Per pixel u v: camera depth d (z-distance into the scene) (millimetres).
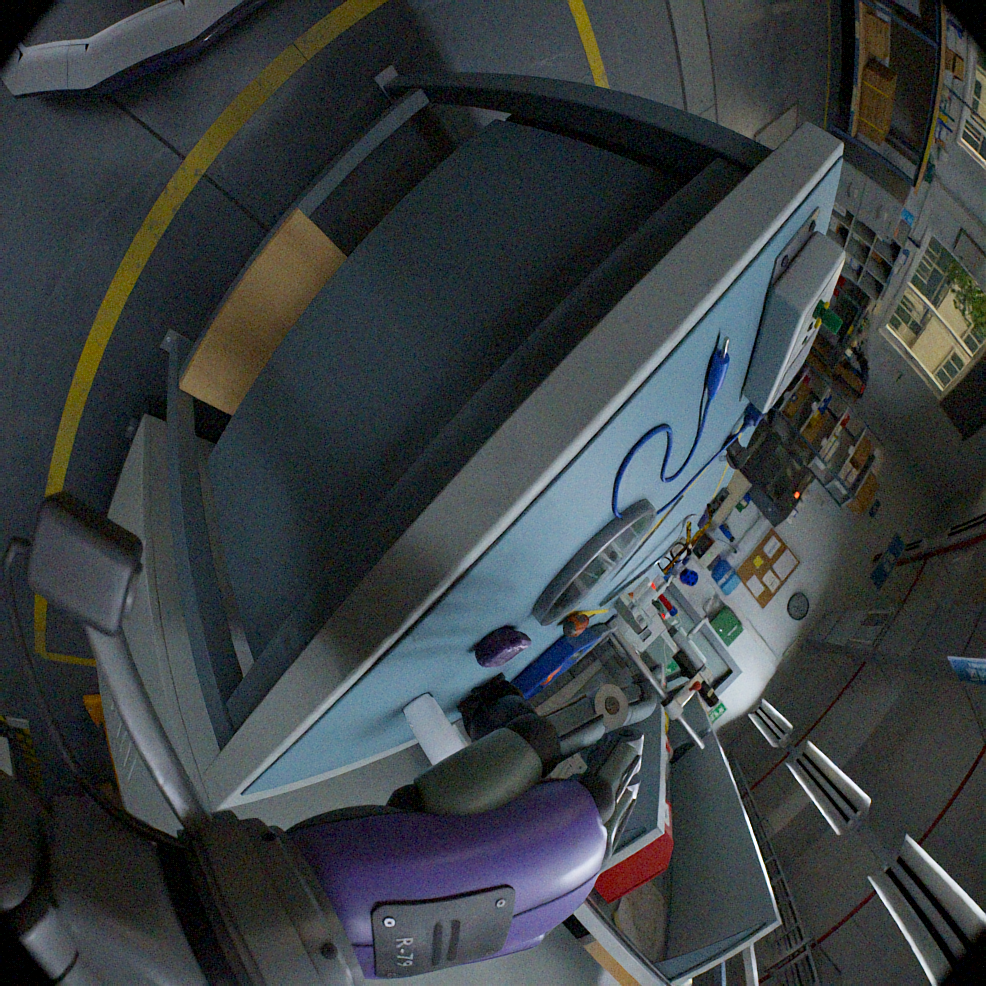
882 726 1629
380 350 355
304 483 358
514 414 198
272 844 60
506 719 428
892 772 1377
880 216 1595
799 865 1536
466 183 375
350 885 63
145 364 570
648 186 279
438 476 238
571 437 183
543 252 305
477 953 69
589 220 295
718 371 215
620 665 2115
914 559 2494
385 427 328
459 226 357
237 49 300
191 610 332
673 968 347
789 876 1523
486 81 355
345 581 251
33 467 431
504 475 192
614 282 220
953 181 803
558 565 295
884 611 2124
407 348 340
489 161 372
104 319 444
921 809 840
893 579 3131
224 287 609
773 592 3870
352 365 368
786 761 2976
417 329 341
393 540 242
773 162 165
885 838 975
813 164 152
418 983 260
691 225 207
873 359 3146
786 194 158
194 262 530
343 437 348
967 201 770
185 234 481
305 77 421
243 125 418
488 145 383
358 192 660
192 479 436
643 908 517
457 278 337
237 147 441
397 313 359
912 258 1785
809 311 189
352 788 472
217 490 439
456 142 695
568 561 307
